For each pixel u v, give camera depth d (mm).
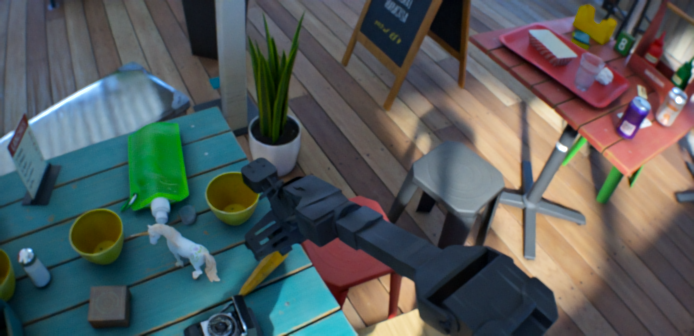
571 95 1365
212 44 2413
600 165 2311
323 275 1161
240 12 1700
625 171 1165
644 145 1248
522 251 1858
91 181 900
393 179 2044
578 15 1707
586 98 1324
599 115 1315
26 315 676
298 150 1918
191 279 787
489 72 2764
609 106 1361
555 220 1999
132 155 945
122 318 684
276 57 1711
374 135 2225
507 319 386
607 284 1788
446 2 2285
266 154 1836
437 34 2532
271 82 1660
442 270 441
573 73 1458
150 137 949
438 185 1427
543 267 1813
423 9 2093
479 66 2795
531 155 2284
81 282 743
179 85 2306
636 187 2233
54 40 2484
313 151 2099
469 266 448
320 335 752
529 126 2448
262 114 1781
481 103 2535
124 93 1690
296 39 1621
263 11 2928
